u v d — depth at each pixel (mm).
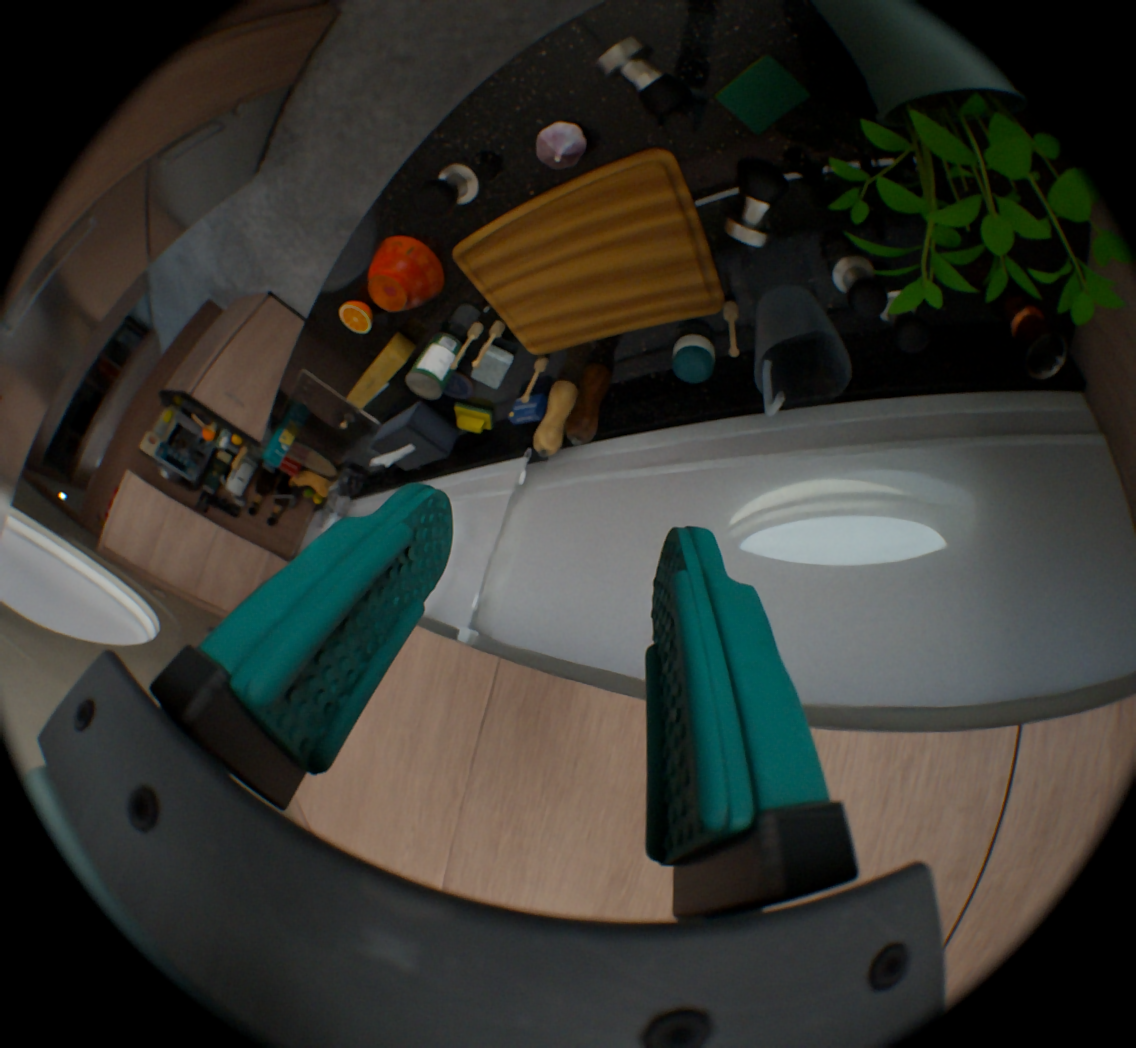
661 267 385
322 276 1384
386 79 488
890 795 106
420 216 374
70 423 1093
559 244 385
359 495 1529
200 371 1172
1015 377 228
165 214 365
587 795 207
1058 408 174
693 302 421
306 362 741
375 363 637
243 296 1476
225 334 1275
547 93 207
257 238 1079
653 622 88
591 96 206
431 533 88
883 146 103
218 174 472
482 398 769
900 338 285
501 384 710
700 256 356
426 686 355
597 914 151
